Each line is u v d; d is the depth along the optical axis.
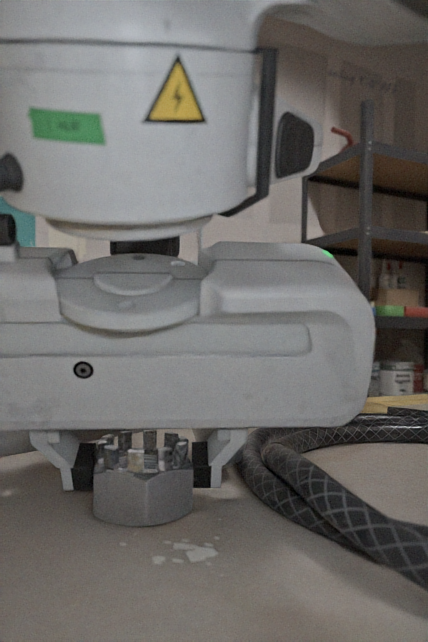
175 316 0.175
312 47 2.463
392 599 0.161
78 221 0.141
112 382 0.197
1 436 0.249
